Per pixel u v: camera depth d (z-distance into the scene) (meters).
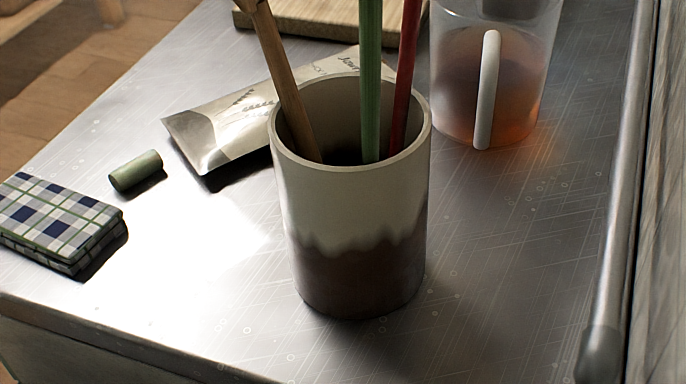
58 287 0.562
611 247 0.324
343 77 0.494
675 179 0.354
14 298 0.558
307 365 0.495
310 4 0.850
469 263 0.559
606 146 0.660
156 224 0.612
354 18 0.818
